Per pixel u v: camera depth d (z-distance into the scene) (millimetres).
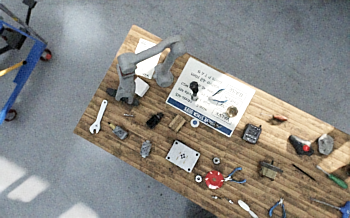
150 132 1502
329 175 1398
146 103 1517
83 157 2398
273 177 1359
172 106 1504
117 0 2488
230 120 1470
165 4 2449
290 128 1445
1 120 2285
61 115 2443
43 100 2467
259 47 2353
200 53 2389
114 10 2482
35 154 2433
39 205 2394
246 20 2380
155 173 1482
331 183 1408
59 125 2438
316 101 2280
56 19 2519
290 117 1449
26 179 2422
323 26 2324
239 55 2361
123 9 2477
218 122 1474
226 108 1477
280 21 2356
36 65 2499
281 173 1431
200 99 1492
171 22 2432
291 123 1447
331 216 1396
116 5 2485
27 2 2246
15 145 2454
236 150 1457
